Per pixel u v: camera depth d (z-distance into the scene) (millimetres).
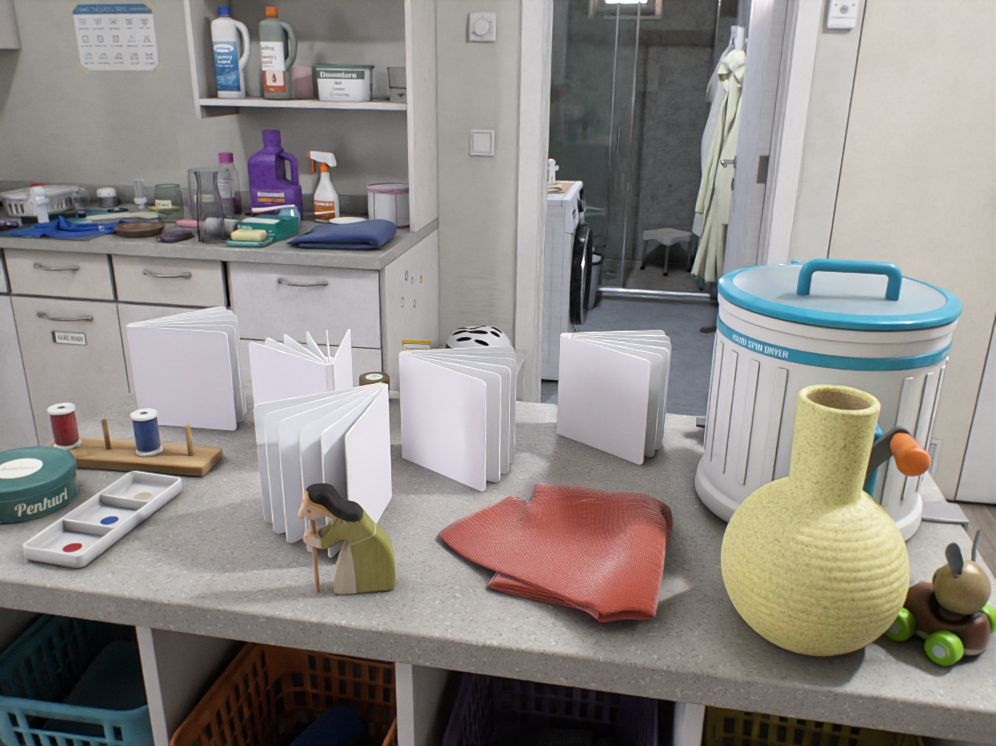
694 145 5943
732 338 966
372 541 863
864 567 734
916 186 2640
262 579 903
